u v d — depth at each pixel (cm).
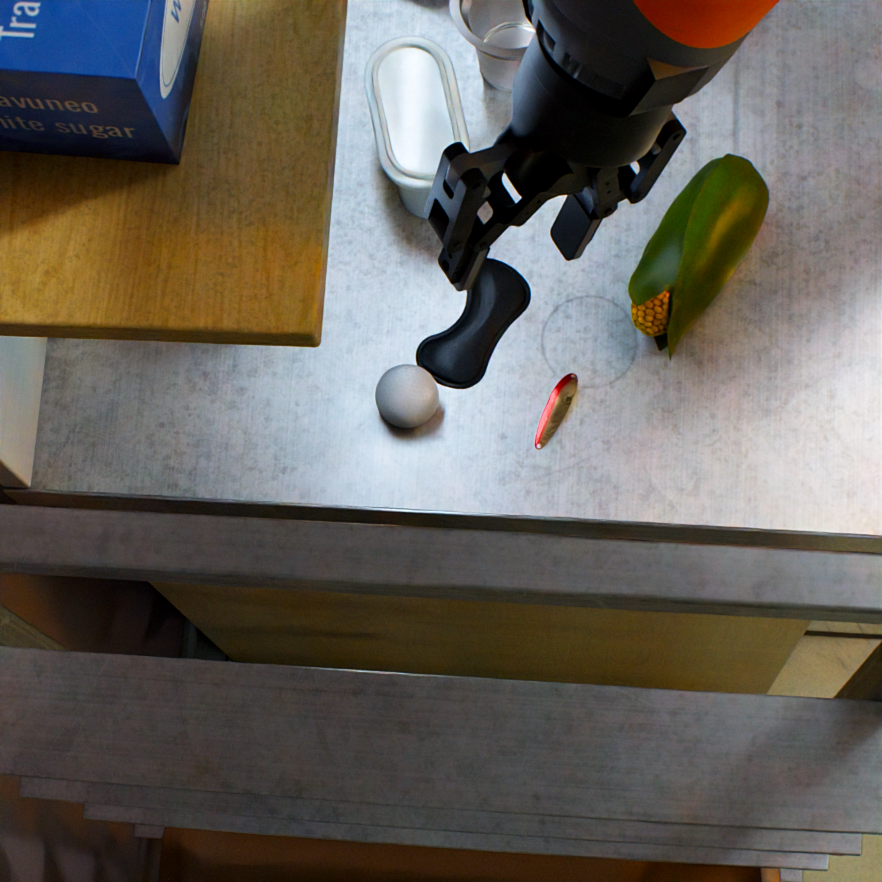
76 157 108.1
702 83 92.2
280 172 106.0
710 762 102.4
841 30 142.5
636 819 102.5
